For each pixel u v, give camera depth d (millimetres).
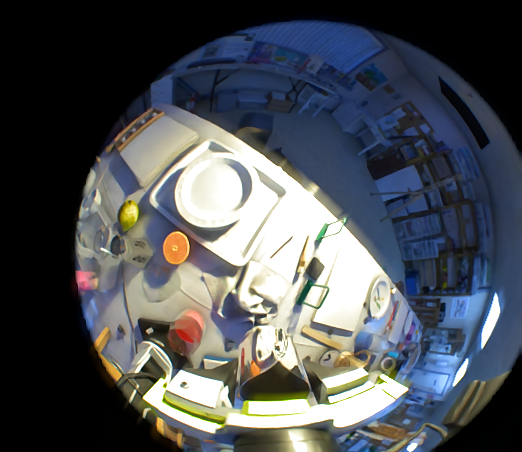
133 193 118
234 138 300
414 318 1033
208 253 263
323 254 431
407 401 1187
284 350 132
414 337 1094
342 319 447
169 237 187
